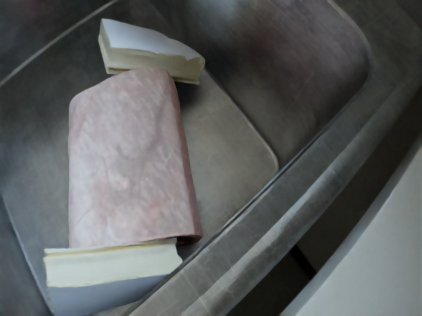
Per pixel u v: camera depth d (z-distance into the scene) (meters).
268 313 0.987
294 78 0.374
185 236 0.377
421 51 0.252
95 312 0.400
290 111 0.418
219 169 0.500
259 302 1.000
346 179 0.200
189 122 0.526
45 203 0.464
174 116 0.428
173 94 0.456
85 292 0.310
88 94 0.439
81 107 0.430
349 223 0.627
